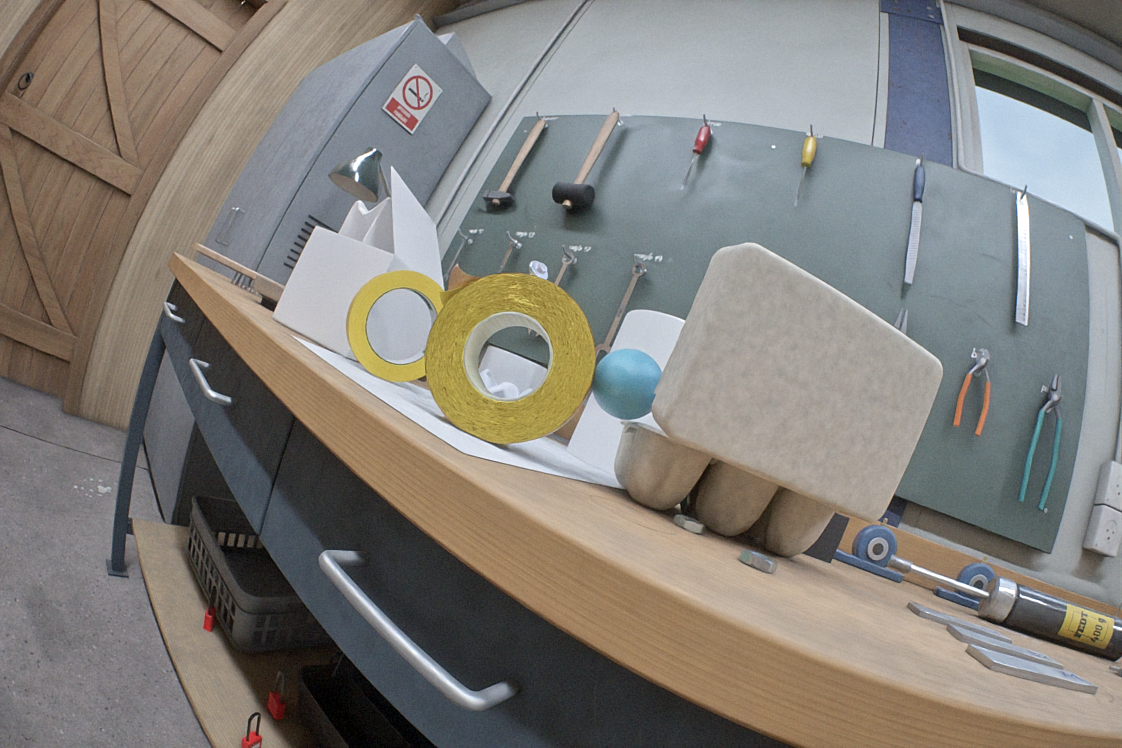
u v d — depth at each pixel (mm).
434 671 178
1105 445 441
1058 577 438
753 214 902
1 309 773
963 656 153
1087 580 393
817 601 213
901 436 297
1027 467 503
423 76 1240
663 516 354
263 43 1381
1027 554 493
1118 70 402
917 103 791
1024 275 571
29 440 784
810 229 836
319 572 282
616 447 544
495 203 1231
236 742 437
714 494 362
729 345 294
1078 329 502
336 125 1091
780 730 119
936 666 128
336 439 262
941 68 768
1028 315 572
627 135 1121
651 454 355
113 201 1173
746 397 297
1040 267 568
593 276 1038
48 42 516
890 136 813
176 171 1323
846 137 871
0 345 803
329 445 264
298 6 1412
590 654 187
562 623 169
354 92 1097
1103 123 508
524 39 1588
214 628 670
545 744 180
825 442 299
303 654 782
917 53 809
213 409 447
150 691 506
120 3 733
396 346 587
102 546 766
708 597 156
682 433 300
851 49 915
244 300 548
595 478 427
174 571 738
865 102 865
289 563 302
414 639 231
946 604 404
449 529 205
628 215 1044
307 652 797
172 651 523
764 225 885
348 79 1187
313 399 285
